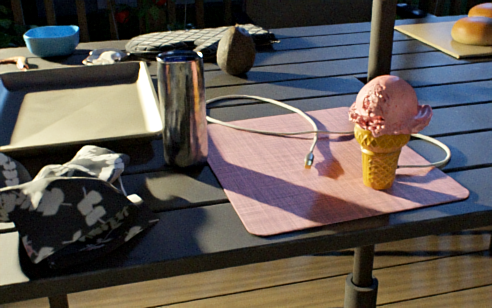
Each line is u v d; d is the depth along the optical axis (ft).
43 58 3.770
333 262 5.669
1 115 2.831
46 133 2.615
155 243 1.805
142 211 1.828
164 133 2.216
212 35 3.886
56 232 1.683
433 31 4.157
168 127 2.183
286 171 2.225
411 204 1.983
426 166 2.217
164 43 3.712
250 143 2.470
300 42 4.038
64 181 1.751
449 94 3.012
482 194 2.052
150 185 2.154
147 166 2.299
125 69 3.363
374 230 1.865
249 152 2.388
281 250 1.807
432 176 2.168
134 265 1.705
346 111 2.795
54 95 3.089
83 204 1.729
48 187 1.752
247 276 5.490
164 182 2.174
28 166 2.317
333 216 1.921
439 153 2.365
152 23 8.193
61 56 3.800
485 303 5.083
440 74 3.323
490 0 7.761
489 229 6.158
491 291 5.230
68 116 2.804
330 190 2.083
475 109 2.809
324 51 3.814
